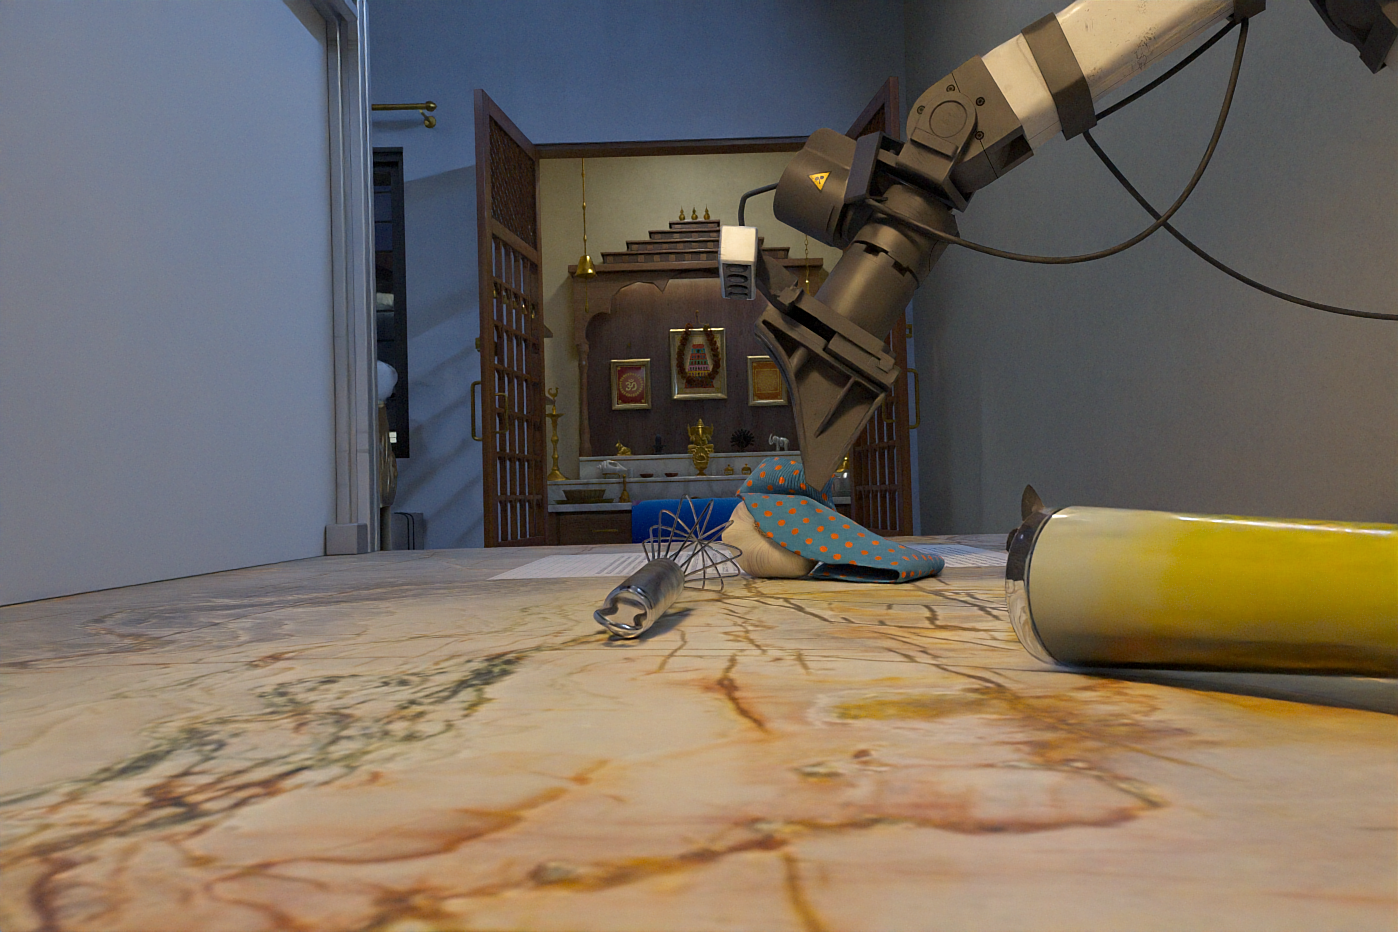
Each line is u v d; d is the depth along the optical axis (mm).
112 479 785
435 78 3793
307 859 170
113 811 201
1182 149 1643
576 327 4869
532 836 177
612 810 190
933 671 325
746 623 456
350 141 1254
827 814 184
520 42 3796
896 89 3205
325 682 337
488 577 777
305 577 839
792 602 539
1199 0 620
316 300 1196
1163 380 1726
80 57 765
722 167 5007
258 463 1032
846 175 709
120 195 808
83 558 747
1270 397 1407
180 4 913
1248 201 1452
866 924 138
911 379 3741
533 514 3586
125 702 315
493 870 161
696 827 179
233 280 991
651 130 3781
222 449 958
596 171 5011
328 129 1254
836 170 712
